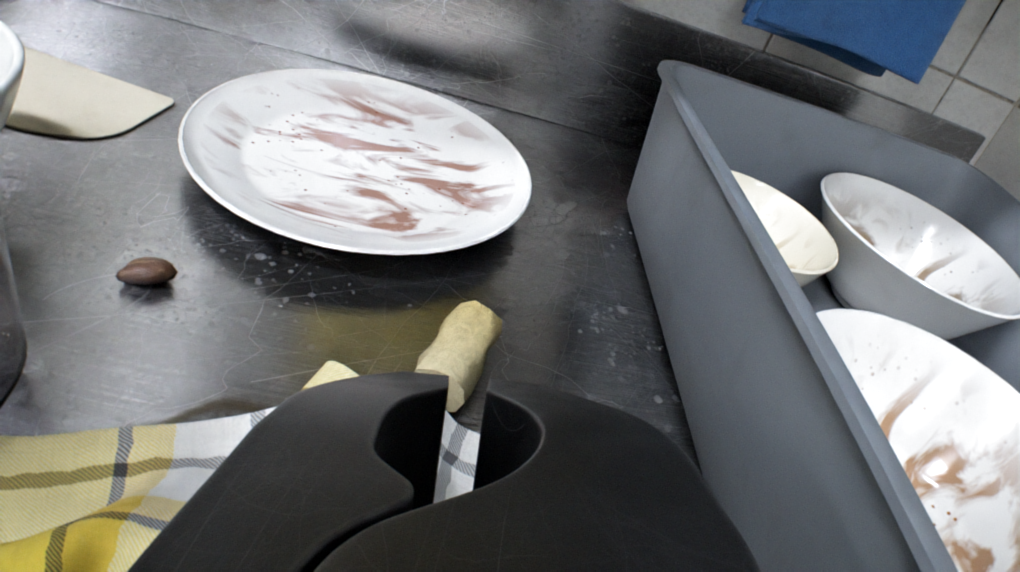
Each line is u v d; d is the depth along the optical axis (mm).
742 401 244
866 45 429
